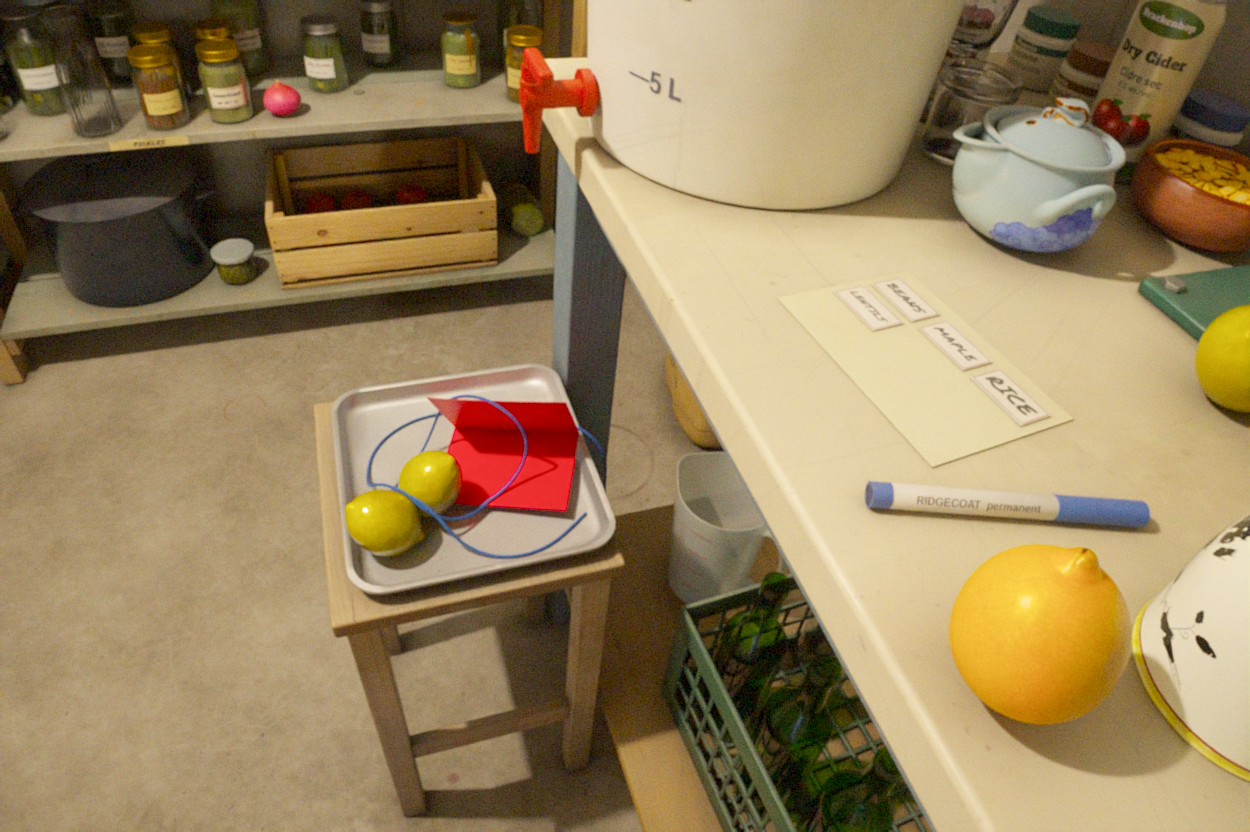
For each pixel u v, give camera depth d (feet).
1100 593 0.882
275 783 3.551
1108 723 1.011
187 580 4.261
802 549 1.240
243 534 4.514
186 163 5.255
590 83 1.930
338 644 4.085
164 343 5.613
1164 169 1.918
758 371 1.464
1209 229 1.873
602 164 1.993
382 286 5.623
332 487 2.704
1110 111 2.120
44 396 5.131
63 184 4.897
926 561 1.182
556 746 3.811
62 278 5.178
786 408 1.399
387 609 2.389
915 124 1.949
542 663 4.121
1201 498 1.330
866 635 1.097
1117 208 2.108
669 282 1.645
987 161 1.751
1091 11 2.760
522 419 2.773
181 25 5.136
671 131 1.821
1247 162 2.040
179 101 4.471
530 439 2.878
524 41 4.891
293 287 5.493
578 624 2.831
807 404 1.411
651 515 4.150
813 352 1.520
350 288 5.568
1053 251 1.818
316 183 6.041
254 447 4.992
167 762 3.561
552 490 2.707
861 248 1.815
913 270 1.769
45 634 3.940
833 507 1.243
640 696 3.422
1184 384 1.562
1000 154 1.734
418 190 6.117
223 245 5.412
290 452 4.991
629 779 3.160
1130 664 1.079
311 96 4.995
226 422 5.122
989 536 1.228
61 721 3.634
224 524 4.550
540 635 4.238
